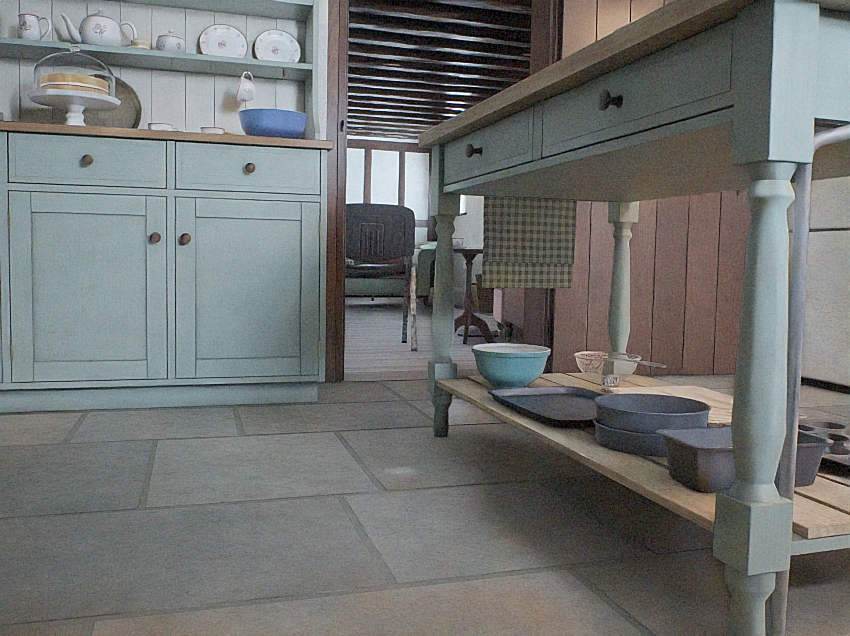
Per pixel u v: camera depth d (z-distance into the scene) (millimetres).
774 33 889
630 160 1375
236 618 1070
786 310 936
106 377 2449
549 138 1485
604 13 3281
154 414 2429
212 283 2533
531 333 3563
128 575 1205
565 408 1763
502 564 1283
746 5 935
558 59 3327
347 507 1567
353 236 4093
